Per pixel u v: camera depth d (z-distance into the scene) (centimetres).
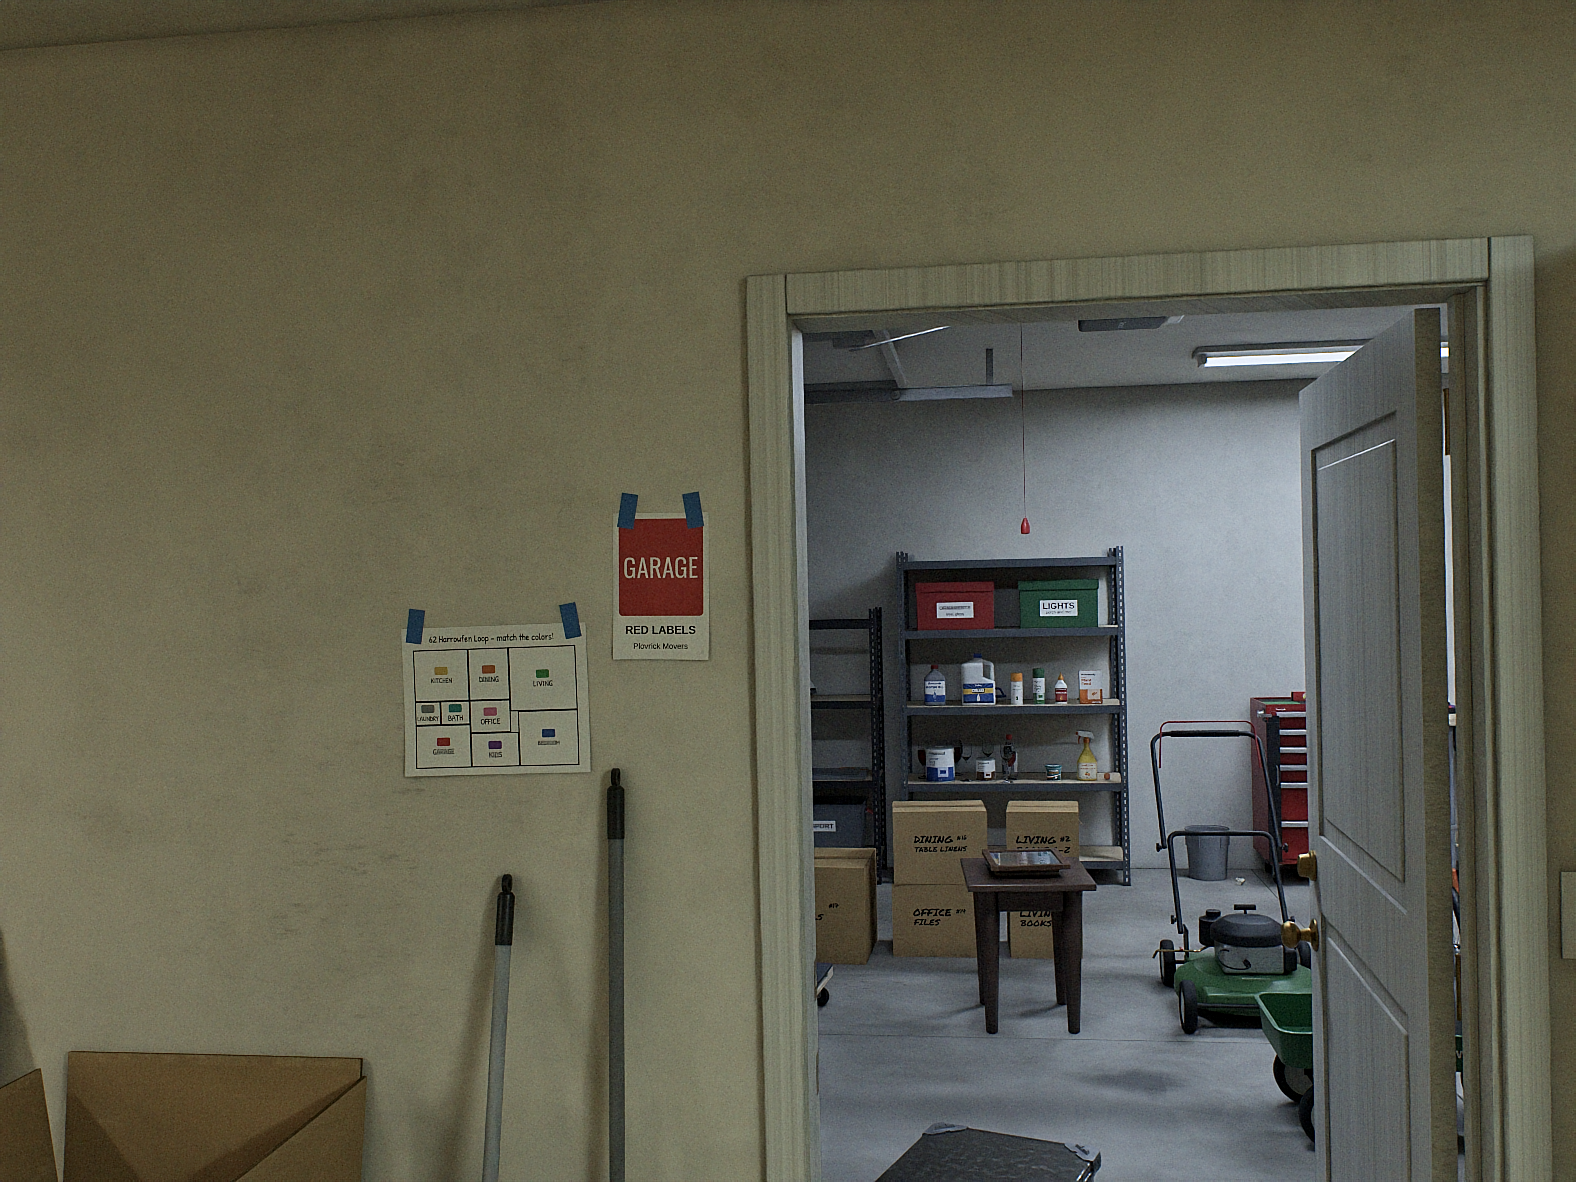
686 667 203.9
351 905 211.1
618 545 205.0
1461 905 196.8
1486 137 188.7
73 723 216.9
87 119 215.9
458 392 208.2
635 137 204.4
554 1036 207.0
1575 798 187.8
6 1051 218.8
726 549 203.0
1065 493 817.7
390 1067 210.4
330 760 211.3
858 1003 563.7
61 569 217.0
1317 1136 289.9
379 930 210.5
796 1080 200.5
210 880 214.1
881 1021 539.8
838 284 198.9
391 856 210.1
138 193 214.8
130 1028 216.0
